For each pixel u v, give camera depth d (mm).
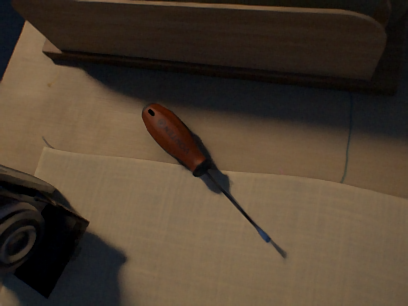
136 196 298
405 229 243
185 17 245
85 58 342
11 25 1682
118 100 331
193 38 268
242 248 265
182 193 289
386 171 257
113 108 329
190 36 267
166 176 296
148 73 331
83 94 342
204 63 302
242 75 297
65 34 314
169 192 292
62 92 349
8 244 232
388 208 249
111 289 280
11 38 1657
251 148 286
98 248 293
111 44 311
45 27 310
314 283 247
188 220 281
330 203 259
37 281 272
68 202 312
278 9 215
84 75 349
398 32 270
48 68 363
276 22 226
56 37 324
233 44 263
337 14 205
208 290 262
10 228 232
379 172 258
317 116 281
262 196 272
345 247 248
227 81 309
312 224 258
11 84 369
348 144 268
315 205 261
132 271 280
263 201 271
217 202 280
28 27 386
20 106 357
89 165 317
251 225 268
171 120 284
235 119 297
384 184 254
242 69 293
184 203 286
